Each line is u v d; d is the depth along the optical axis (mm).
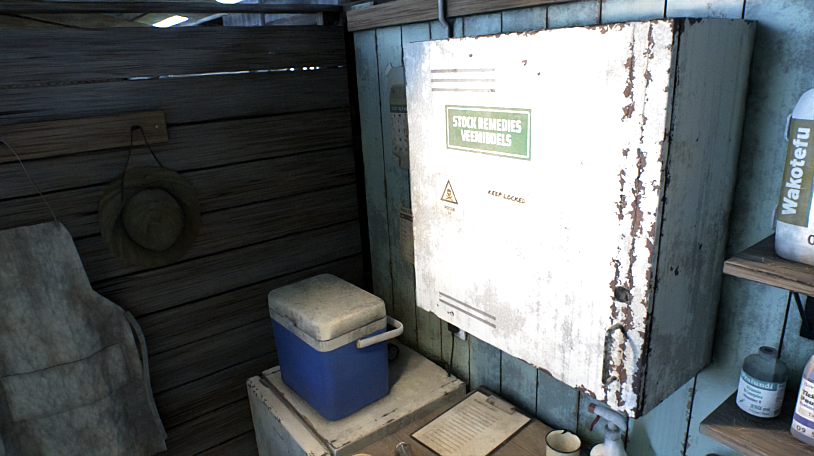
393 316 2159
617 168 876
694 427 1189
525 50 971
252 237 1974
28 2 1422
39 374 1558
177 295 1851
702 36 802
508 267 1137
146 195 1604
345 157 2140
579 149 927
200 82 1743
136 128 1561
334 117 2071
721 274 1050
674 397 1214
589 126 900
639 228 869
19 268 1483
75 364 1600
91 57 1542
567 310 1032
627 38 811
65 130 1525
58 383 1591
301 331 1625
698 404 1169
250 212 1948
